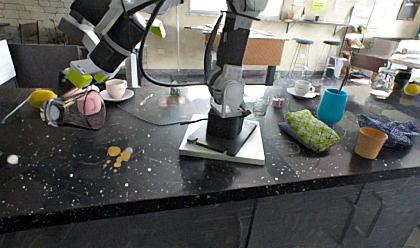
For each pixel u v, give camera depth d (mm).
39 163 499
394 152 656
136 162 528
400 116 900
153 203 441
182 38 4273
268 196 512
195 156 565
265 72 4969
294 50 4925
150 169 511
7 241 422
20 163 495
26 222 392
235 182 495
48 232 435
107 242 481
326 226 655
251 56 3167
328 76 5194
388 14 5095
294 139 677
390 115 902
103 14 398
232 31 510
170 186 469
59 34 3539
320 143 631
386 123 758
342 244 718
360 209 660
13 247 430
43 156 521
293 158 591
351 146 667
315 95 1044
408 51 4784
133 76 3338
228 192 477
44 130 616
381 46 5000
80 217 414
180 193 455
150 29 433
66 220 410
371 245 765
